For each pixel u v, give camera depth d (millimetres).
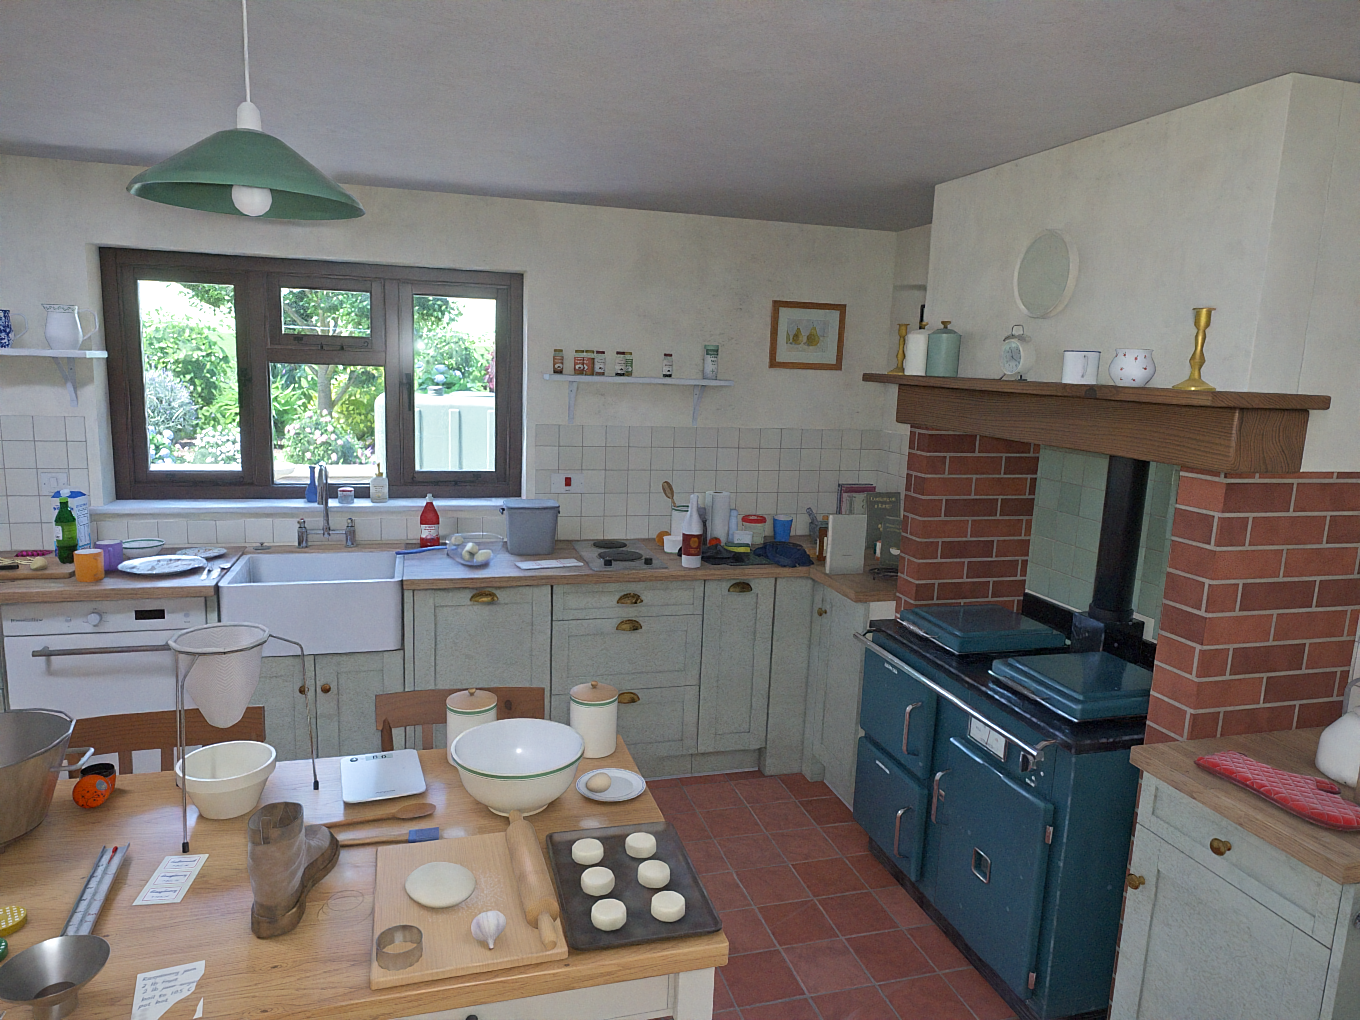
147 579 2995
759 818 3379
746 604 3570
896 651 2905
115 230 3244
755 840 3222
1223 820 1781
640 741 3544
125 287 3430
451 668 3282
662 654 3506
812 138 2458
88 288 3257
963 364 2857
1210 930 1822
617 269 3769
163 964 1370
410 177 3243
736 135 2458
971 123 2247
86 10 1706
